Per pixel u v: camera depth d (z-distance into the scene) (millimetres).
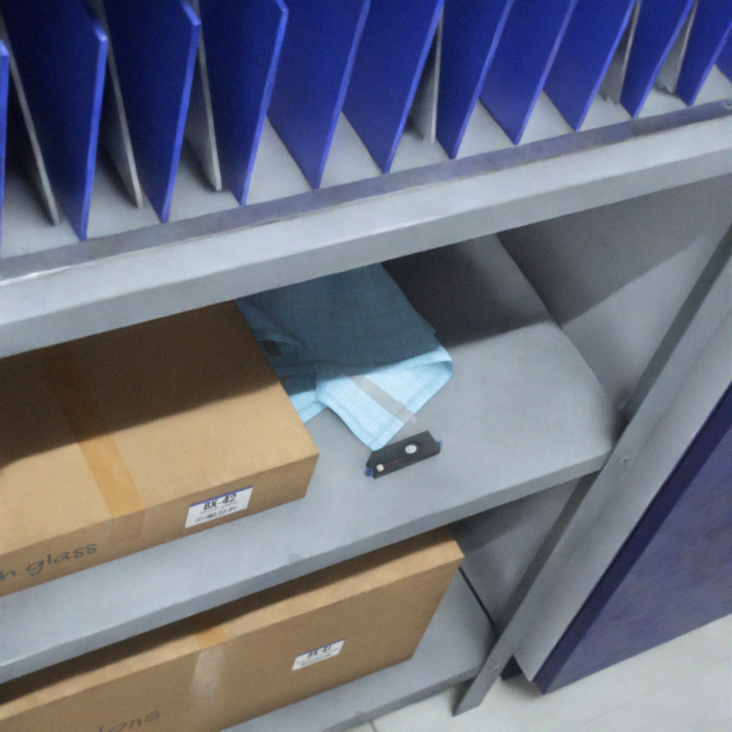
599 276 1267
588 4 835
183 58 676
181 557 1050
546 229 1319
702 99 924
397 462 1136
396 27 764
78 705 1181
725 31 871
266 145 808
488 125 861
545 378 1236
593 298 1282
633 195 890
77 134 695
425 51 749
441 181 818
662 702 1650
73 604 1009
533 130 868
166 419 1048
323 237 774
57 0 673
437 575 1328
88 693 1172
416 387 1192
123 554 1036
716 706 1663
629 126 886
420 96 815
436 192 816
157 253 741
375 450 1140
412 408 1180
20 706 1143
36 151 683
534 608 1420
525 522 1475
